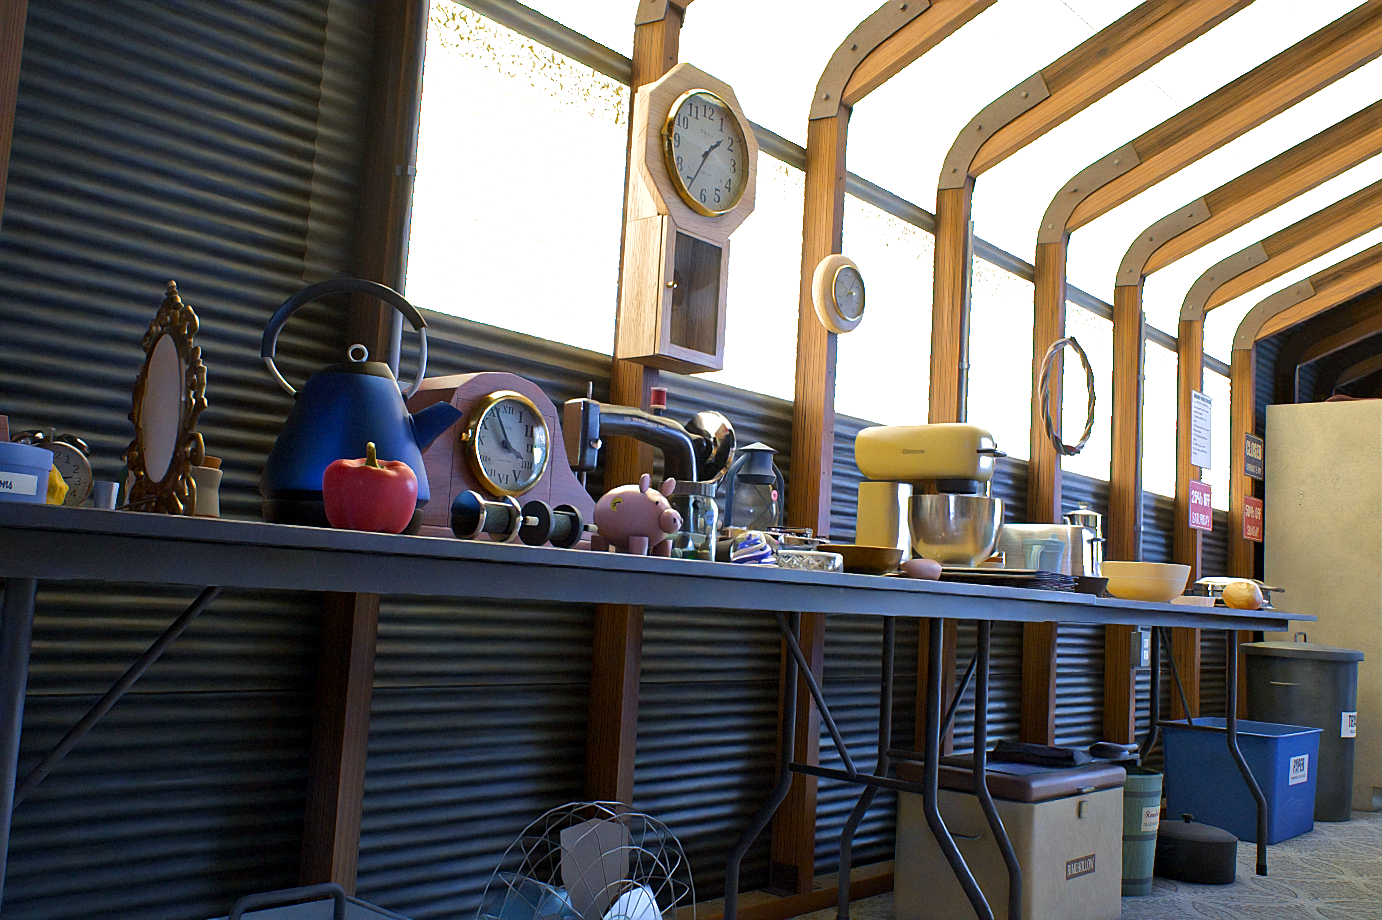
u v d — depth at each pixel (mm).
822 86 2988
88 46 1739
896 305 3305
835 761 3042
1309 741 4255
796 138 2992
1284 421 5230
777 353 2909
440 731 2160
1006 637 3723
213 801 1843
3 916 1625
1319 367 6121
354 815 1918
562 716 2369
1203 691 4936
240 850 1879
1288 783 4090
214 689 1850
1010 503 3750
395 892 2083
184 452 1158
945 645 3278
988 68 3243
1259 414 5545
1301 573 5116
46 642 1677
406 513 1122
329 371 1335
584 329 2444
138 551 958
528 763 2309
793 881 2778
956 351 3361
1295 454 5186
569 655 2390
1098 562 3220
